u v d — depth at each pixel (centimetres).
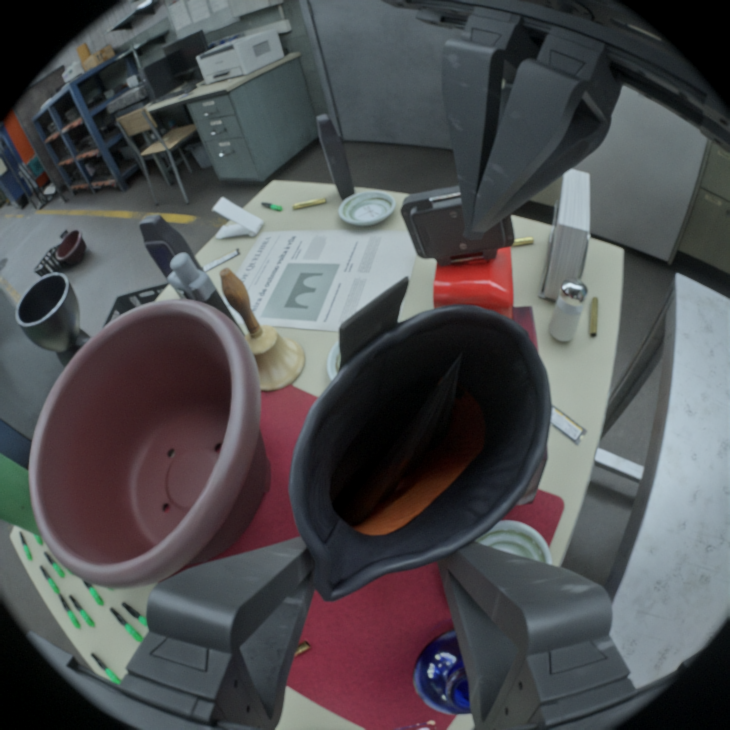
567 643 5.3
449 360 15.4
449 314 11.5
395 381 15.9
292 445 43.3
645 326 126.5
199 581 6.9
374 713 25.5
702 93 5.7
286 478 41.1
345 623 31.5
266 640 8.6
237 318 56.1
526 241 54.7
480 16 9.1
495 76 9.8
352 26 165.1
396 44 167.3
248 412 28.1
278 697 7.3
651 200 120.8
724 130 6.7
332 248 61.2
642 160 109.9
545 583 6.9
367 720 25.1
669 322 44.5
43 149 291.8
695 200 108.9
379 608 32.0
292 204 71.7
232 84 164.4
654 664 20.4
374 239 60.7
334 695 27.1
